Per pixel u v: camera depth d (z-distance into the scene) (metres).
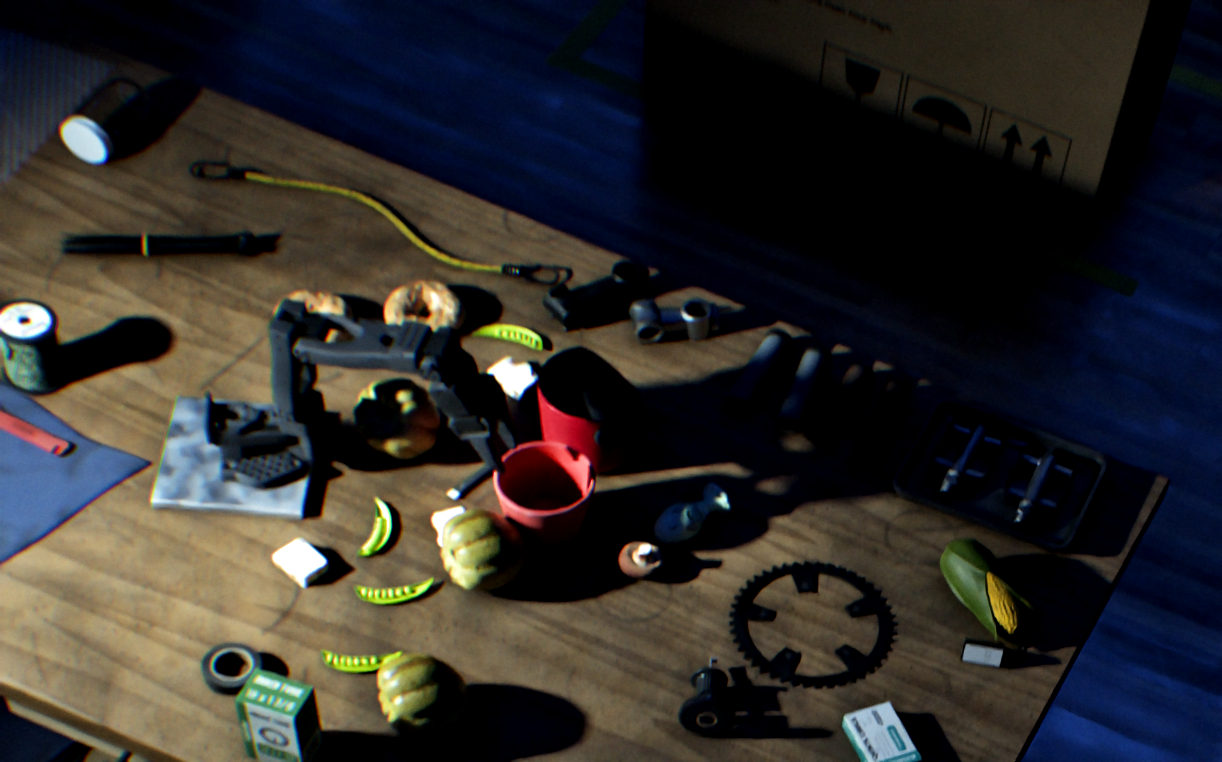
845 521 2.624
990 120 4.008
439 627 2.459
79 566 2.433
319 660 2.414
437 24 4.213
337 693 2.394
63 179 2.732
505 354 2.686
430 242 2.765
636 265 2.739
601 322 2.736
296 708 2.245
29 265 2.651
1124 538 2.673
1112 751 3.540
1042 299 4.057
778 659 2.500
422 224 2.780
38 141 2.760
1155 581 3.740
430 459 2.583
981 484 2.670
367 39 4.163
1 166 2.729
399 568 2.494
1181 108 4.396
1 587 2.404
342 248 2.739
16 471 2.488
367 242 2.750
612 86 4.191
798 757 2.437
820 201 4.108
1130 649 3.655
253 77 4.066
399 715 2.317
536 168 4.047
